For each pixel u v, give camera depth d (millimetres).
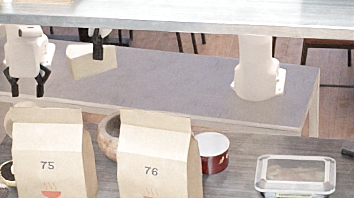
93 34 2746
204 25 2042
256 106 3221
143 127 2529
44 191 2620
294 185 2653
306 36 2006
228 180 2745
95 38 2740
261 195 2659
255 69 3196
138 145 2528
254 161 2812
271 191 2632
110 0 2143
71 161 2564
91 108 3319
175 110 3231
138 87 3366
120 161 2553
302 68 3404
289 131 3122
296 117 3152
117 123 2887
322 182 2612
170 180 2520
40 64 2929
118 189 2741
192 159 2555
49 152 2564
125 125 2544
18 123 2582
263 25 2013
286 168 2745
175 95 3308
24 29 2870
